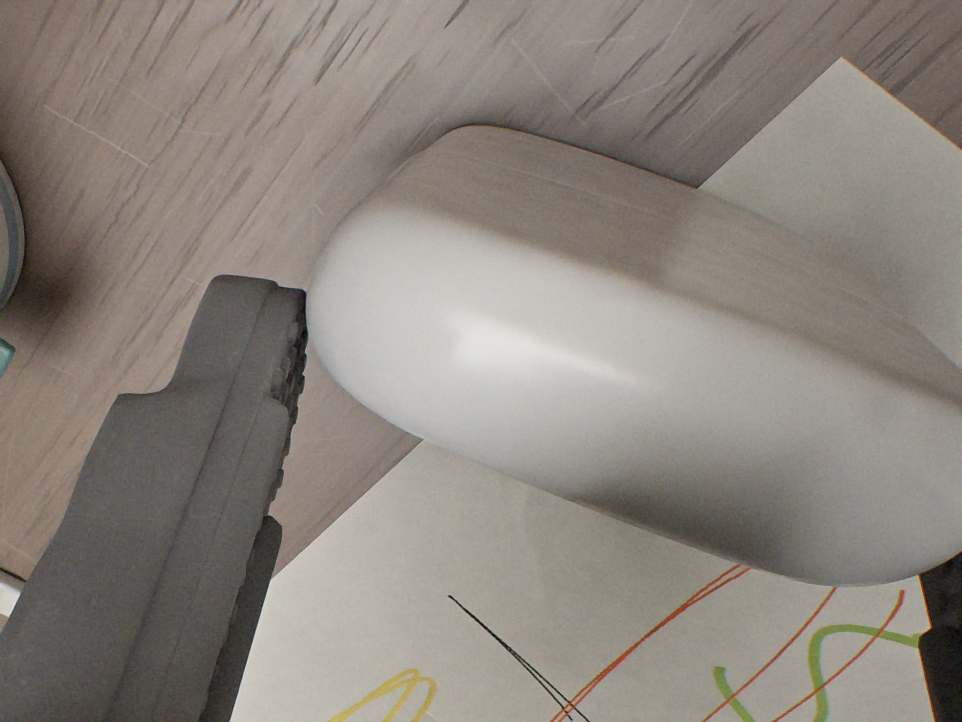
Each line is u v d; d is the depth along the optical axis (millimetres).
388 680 252
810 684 218
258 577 108
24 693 74
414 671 248
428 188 101
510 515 216
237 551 84
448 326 89
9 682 75
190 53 183
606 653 229
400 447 215
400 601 237
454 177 110
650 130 168
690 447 88
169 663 76
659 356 85
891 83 155
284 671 261
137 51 185
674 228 119
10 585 266
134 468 88
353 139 183
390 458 217
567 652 232
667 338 85
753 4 155
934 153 158
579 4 161
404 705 255
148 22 182
